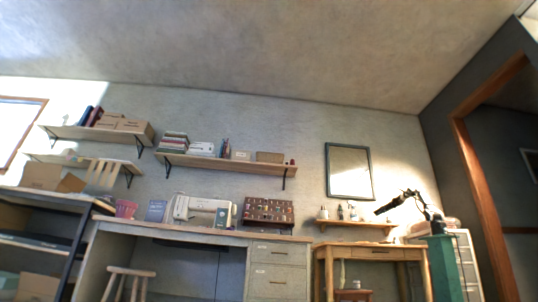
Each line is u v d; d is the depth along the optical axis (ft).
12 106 7.933
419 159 8.206
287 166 6.773
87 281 4.070
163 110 8.168
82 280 3.930
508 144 7.436
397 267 6.177
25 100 7.798
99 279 4.443
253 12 5.995
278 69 7.712
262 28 6.406
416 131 8.816
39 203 5.564
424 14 5.611
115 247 5.016
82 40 6.866
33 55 7.386
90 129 6.689
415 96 8.309
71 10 5.933
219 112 8.343
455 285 3.671
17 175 6.491
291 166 6.785
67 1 5.689
